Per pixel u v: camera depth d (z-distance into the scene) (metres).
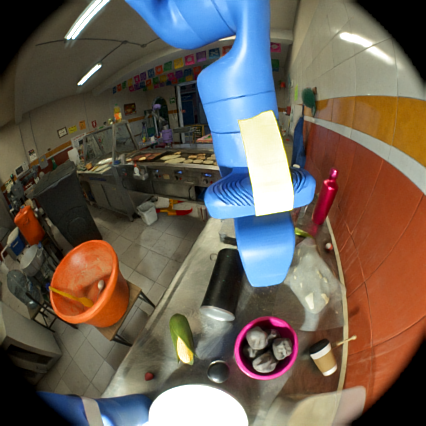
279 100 3.962
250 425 0.109
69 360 0.530
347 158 0.484
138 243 1.844
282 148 0.094
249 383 0.219
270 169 0.097
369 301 0.211
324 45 0.415
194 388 0.195
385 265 0.193
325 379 0.159
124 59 1.980
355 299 0.279
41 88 1.031
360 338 0.173
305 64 0.956
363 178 0.359
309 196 0.096
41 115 1.805
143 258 1.651
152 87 4.730
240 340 0.278
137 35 1.233
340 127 0.525
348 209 0.465
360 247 0.338
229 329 0.354
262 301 0.413
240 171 0.124
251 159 0.100
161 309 0.407
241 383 0.222
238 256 0.455
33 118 1.585
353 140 0.416
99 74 2.183
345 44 0.215
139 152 2.012
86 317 0.454
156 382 0.221
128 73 2.562
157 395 0.188
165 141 3.672
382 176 0.246
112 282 0.629
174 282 0.488
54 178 1.017
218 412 0.143
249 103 0.092
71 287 0.705
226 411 0.145
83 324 0.906
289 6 0.541
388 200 0.218
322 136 0.811
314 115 0.953
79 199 1.369
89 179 2.127
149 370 0.248
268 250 0.114
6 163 1.139
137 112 5.376
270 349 0.258
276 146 0.095
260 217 0.129
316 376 0.180
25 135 1.527
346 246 0.435
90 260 0.890
